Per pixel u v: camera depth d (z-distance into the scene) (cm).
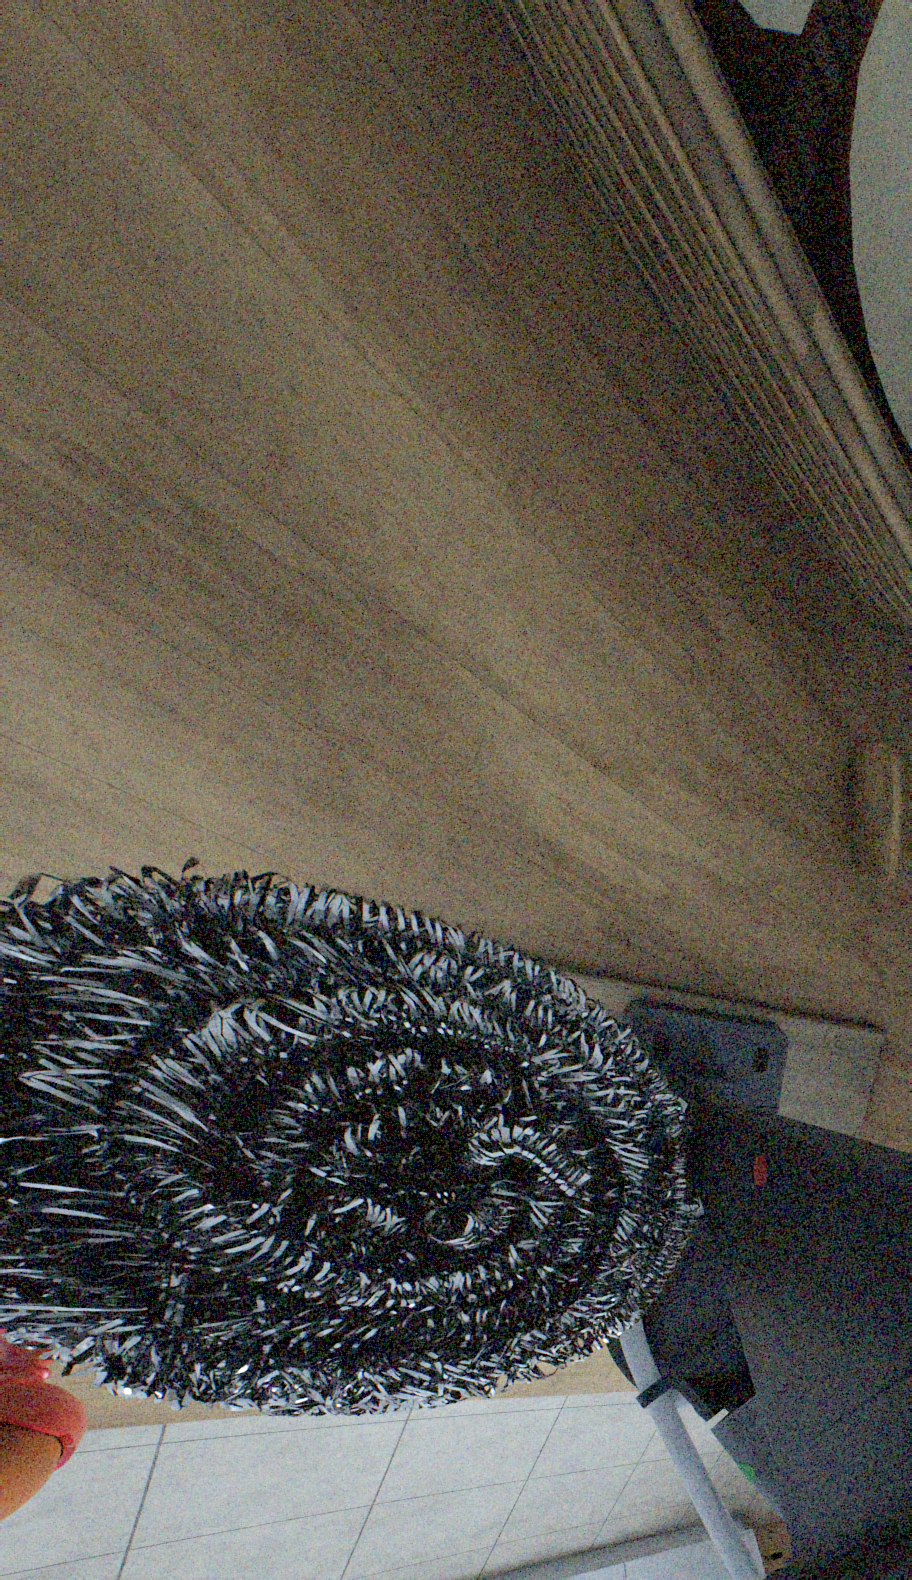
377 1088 7.4
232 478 15.5
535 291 16.1
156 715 16.6
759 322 14.0
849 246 15.4
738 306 14.1
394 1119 8.0
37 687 15.9
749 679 21.0
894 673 23.0
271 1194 7.4
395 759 18.4
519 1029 8.1
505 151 15.3
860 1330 6.8
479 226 15.5
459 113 15.0
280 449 15.6
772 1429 8.9
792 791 23.4
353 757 18.1
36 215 13.9
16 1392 19.1
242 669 16.7
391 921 7.7
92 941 6.8
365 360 15.5
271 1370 7.4
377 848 19.2
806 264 13.2
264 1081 7.2
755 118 15.2
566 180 15.7
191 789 17.4
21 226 13.9
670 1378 17.9
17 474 14.8
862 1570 5.9
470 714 18.5
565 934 22.5
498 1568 179.3
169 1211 6.9
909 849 27.0
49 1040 6.2
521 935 21.9
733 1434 18.8
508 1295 8.9
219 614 16.2
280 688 17.0
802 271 13.2
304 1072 7.2
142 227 14.2
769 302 13.2
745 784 22.5
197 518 15.6
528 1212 8.8
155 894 6.6
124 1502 115.5
